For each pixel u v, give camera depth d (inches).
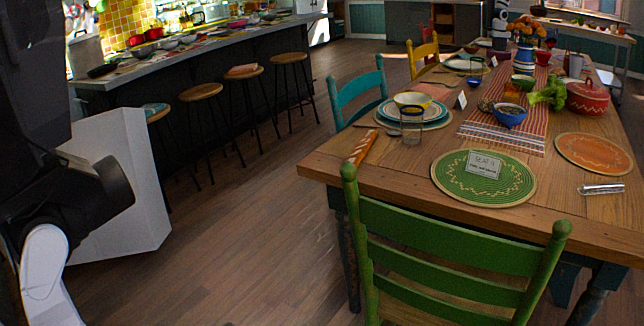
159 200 72.12
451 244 22.42
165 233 71.24
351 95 52.51
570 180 31.84
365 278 32.14
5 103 11.86
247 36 97.75
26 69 12.84
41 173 16.43
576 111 46.92
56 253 16.86
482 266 21.95
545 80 62.71
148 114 72.98
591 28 126.68
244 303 57.56
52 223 17.04
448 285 25.42
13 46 10.97
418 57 73.50
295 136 116.88
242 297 58.79
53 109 14.93
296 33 134.34
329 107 138.60
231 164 103.25
